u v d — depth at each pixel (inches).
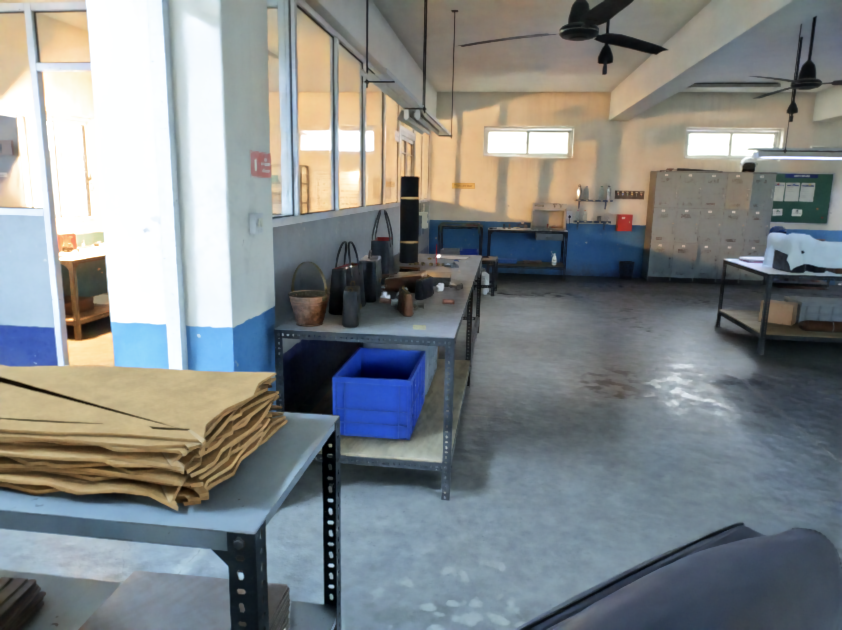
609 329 267.06
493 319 282.87
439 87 401.58
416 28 253.03
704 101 401.15
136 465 36.19
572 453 140.73
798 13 158.55
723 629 22.49
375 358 147.47
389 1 216.76
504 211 430.80
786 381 197.84
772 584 24.91
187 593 49.97
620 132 411.32
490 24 244.63
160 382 47.02
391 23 246.00
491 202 430.80
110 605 48.33
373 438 126.91
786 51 280.93
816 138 396.67
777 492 124.18
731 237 397.27
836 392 187.77
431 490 122.31
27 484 37.94
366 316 129.07
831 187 400.26
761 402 177.50
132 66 96.76
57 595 55.15
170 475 36.49
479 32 257.56
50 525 35.38
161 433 37.49
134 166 99.78
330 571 54.06
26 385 45.74
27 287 173.14
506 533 107.57
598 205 421.88
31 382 46.44
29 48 159.97
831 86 369.29
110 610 47.78
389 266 171.38
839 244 222.85
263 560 35.13
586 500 119.54
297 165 155.69
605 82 370.96
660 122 406.96
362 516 112.20
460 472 130.28
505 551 102.22
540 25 244.67
